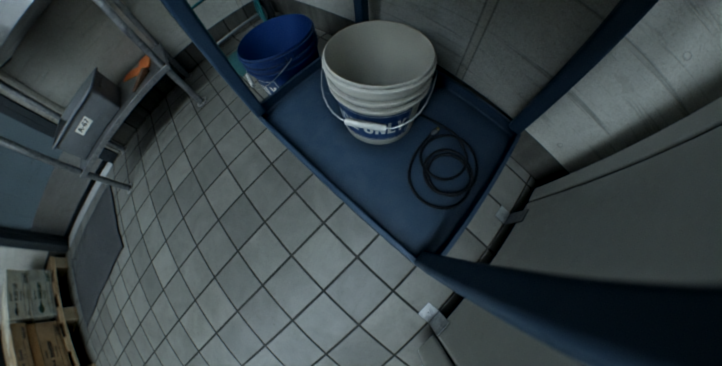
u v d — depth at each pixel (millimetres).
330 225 618
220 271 569
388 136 493
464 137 544
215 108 786
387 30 398
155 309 504
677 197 105
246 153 703
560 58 314
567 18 240
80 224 605
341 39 386
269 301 544
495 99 558
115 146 685
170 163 706
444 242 457
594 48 201
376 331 518
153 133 772
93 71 376
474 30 432
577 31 242
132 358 406
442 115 567
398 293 552
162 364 426
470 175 502
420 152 523
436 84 605
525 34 339
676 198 106
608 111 290
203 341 484
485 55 469
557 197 414
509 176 654
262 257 587
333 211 631
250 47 600
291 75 603
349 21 736
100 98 381
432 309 531
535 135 527
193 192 659
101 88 390
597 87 282
